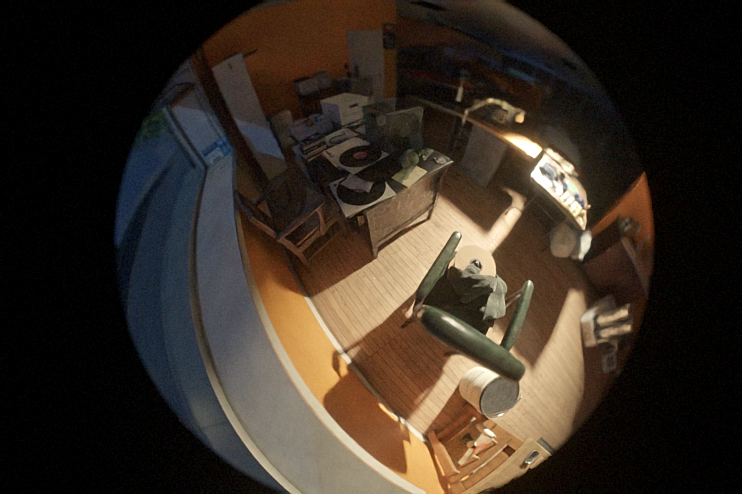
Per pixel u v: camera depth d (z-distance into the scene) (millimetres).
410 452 495
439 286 1014
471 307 885
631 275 559
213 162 1254
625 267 655
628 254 597
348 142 1225
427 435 806
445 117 3259
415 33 3022
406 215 1372
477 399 709
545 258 1518
